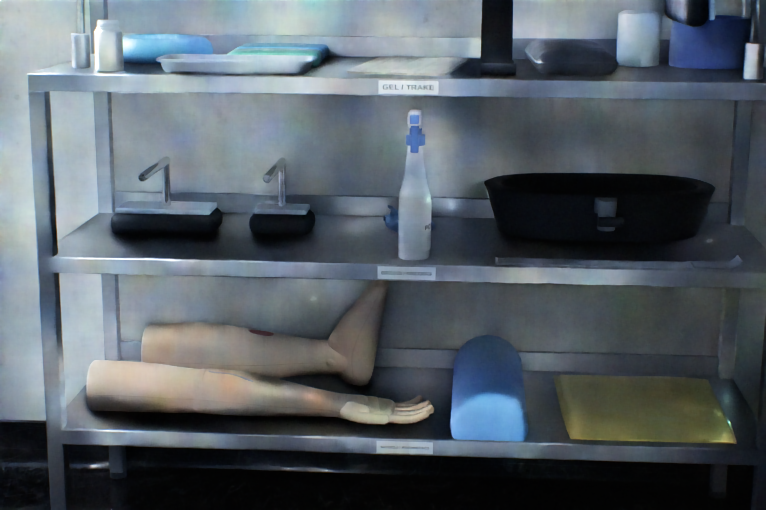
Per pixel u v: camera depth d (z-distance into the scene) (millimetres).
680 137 2658
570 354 2731
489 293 2756
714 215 2646
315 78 2228
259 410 2445
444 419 2463
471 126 2680
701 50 2413
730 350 2688
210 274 2318
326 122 2698
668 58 2583
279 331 2805
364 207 2690
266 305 2794
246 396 2437
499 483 2828
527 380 2685
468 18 2632
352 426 2424
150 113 2718
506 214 2481
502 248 2416
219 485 2808
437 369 2750
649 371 2728
